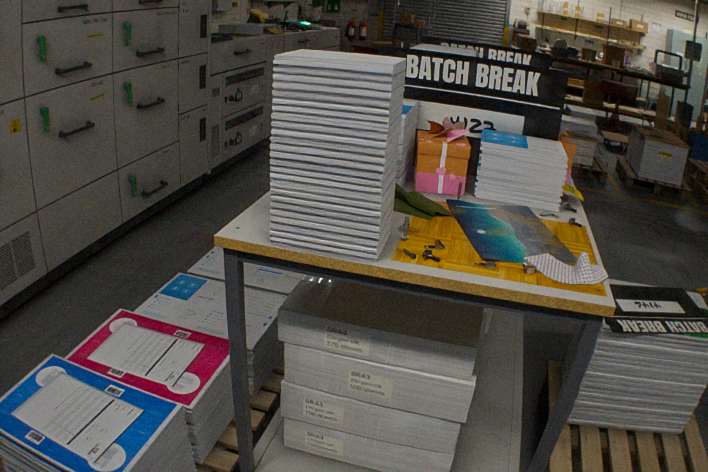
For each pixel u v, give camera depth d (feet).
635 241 10.992
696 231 11.867
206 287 6.169
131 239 9.655
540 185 4.029
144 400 4.006
